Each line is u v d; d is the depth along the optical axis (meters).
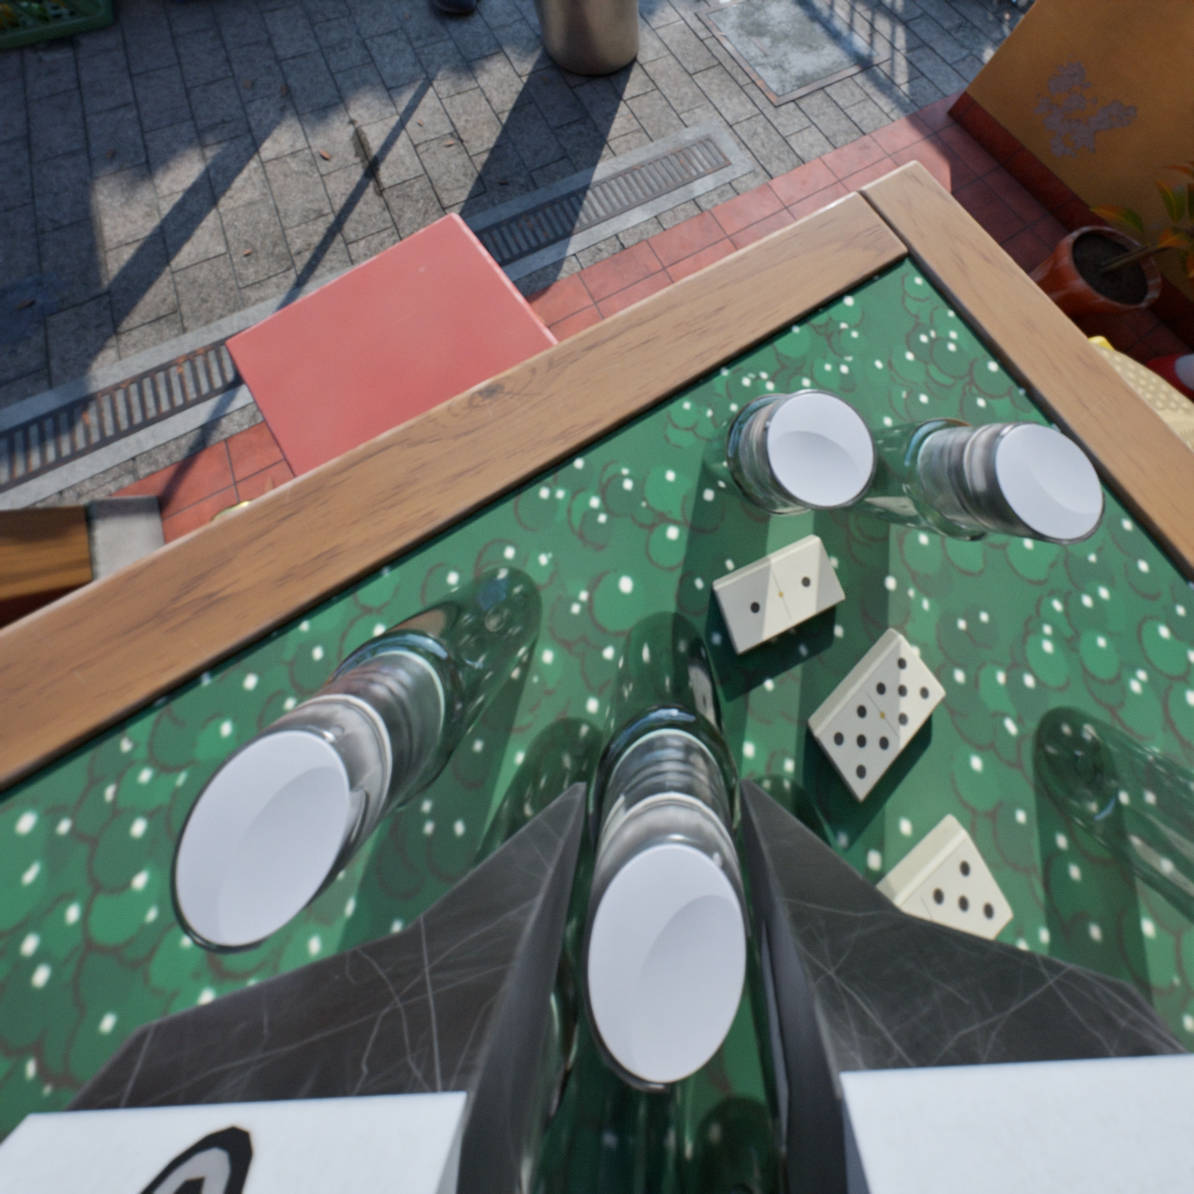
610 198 1.112
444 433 0.175
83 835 0.129
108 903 0.124
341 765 0.067
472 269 0.524
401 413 0.455
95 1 1.196
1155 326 1.082
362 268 0.515
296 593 0.151
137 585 0.149
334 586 0.153
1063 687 0.160
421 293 0.508
